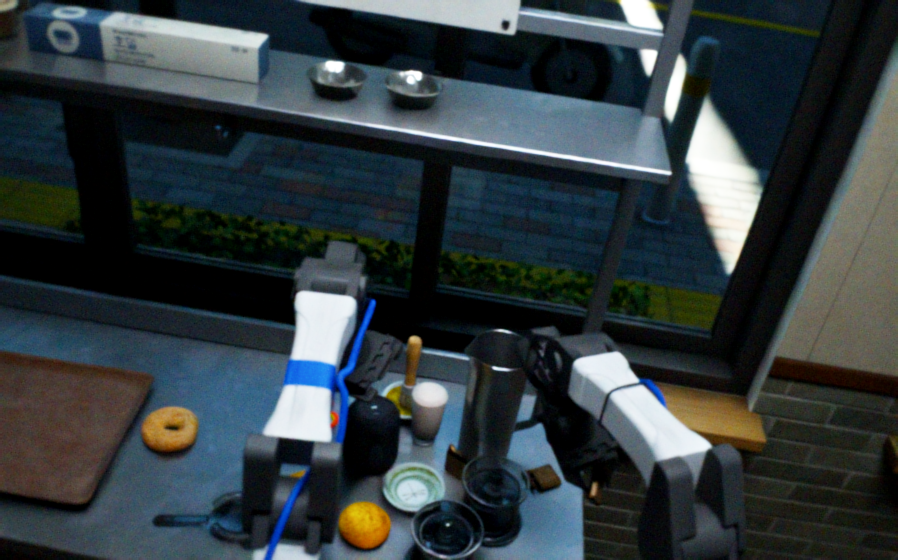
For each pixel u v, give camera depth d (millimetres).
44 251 1707
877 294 1458
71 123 1532
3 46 1120
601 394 938
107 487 1256
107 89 1068
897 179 1335
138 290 1707
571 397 986
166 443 1310
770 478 1737
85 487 1246
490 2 1111
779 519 1801
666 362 1675
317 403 840
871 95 1309
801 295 1480
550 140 1078
